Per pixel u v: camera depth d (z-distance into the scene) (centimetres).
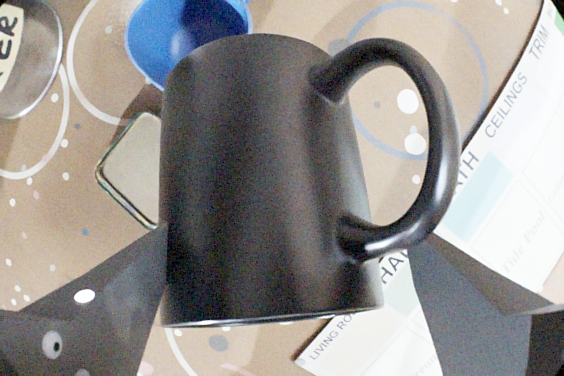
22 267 27.2
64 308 7.6
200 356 27.9
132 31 19.9
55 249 26.8
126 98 25.1
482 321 7.9
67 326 7.0
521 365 6.1
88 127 25.5
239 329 27.5
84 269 27.0
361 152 25.5
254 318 10.2
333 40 24.5
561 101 24.1
